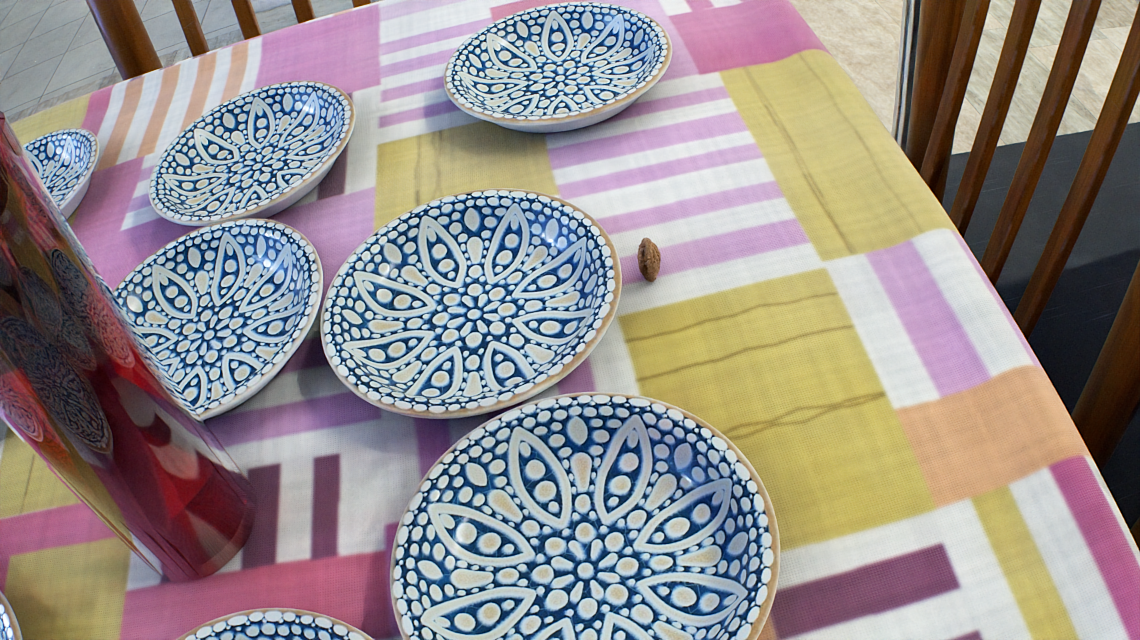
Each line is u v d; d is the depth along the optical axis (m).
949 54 0.884
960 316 0.528
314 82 0.781
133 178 0.788
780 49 0.755
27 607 0.483
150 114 0.868
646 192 0.653
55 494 0.543
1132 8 2.122
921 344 0.525
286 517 0.509
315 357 0.592
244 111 0.791
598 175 0.674
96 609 0.479
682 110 0.715
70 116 0.907
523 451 0.498
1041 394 0.476
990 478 0.456
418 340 0.580
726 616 0.414
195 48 1.040
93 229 0.744
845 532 0.452
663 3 0.841
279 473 0.531
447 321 0.588
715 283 0.583
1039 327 1.166
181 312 0.636
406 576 0.440
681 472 0.479
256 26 1.043
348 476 0.523
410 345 0.578
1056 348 1.137
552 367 0.518
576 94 0.742
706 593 0.436
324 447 0.540
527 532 0.476
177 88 0.895
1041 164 0.705
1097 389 0.687
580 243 0.594
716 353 0.545
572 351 0.523
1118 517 0.419
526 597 0.450
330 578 0.478
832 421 0.499
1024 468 0.453
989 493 0.450
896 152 0.637
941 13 0.850
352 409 0.557
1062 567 0.411
